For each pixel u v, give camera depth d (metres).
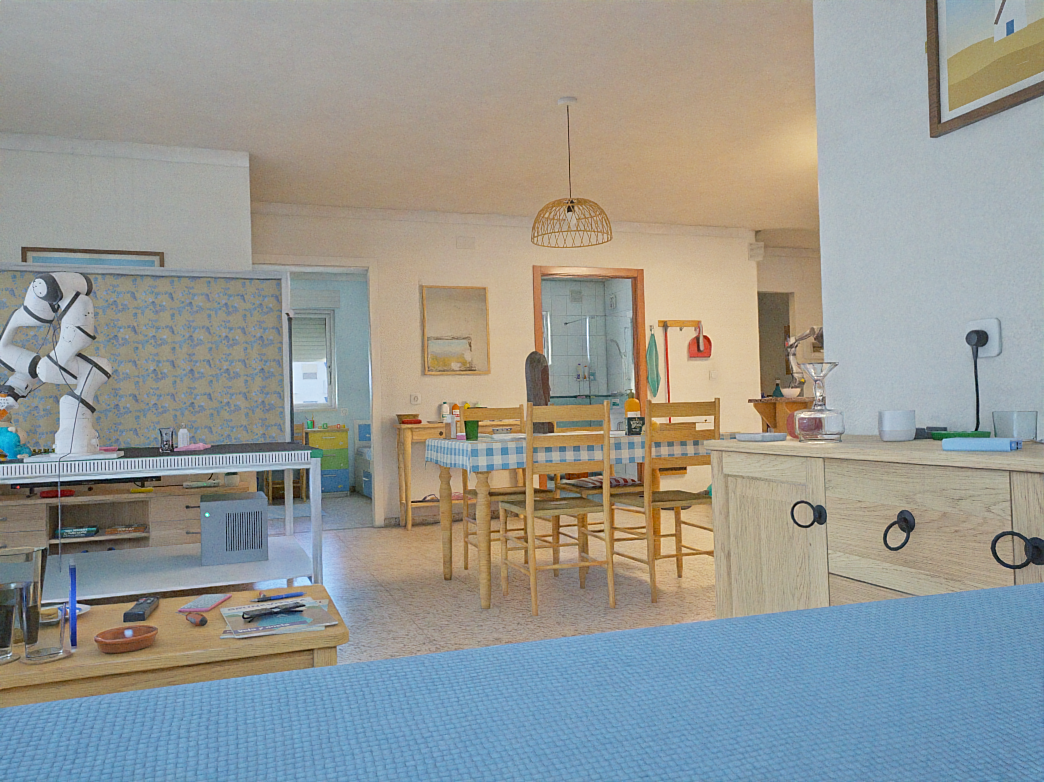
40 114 4.366
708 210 6.909
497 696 0.115
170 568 3.699
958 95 1.884
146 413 4.400
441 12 3.356
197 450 3.749
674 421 7.406
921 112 1.993
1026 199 1.739
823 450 1.685
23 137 4.668
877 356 2.139
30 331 4.221
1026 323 1.743
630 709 0.113
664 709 0.113
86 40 3.534
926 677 0.125
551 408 3.611
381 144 4.972
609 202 6.536
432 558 5.051
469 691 0.116
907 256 2.040
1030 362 1.736
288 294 4.633
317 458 3.463
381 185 5.863
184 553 4.098
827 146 2.302
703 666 0.126
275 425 4.631
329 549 5.507
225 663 1.708
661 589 4.027
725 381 7.595
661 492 4.219
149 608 1.961
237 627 1.783
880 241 2.122
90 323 3.231
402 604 3.868
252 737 0.103
